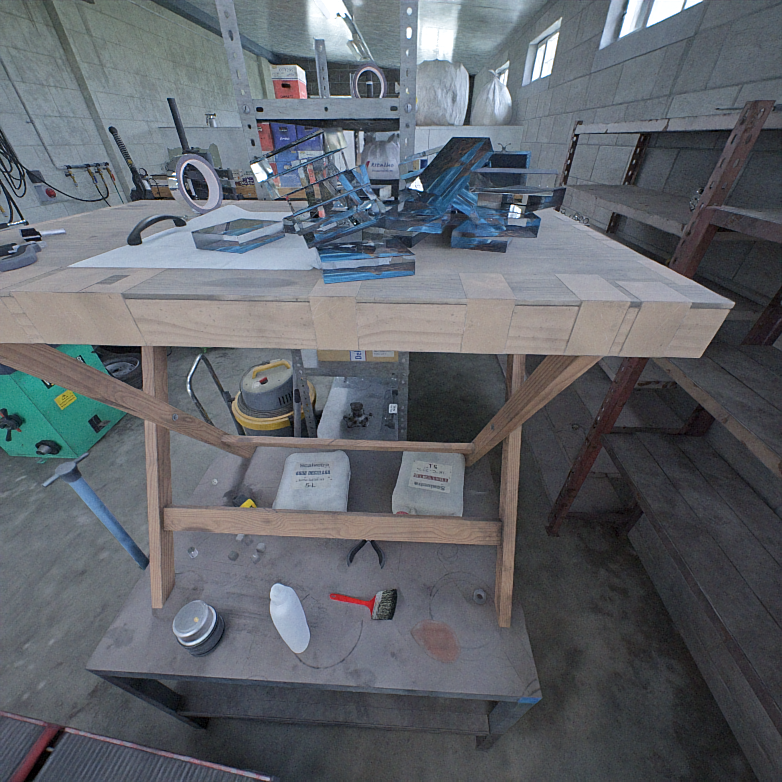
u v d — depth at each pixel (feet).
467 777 3.761
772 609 2.837
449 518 2.834
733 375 3.193
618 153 6.600
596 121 7.430
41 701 4.279
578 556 5.744
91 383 2.115
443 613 2.906
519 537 6.020
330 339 1.177
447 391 9.498
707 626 4.401
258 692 3.619
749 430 2.593
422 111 12.662
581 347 1.148
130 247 1.560
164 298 1.116
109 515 3.676
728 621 2.770
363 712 3.491
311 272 1.278
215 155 13.301
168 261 1.386
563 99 9.124
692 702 4.255
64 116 9.727
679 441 4.412
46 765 2.016
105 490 6.849
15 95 8.517
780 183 3.670
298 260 1.396
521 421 2.308
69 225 1.990
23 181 8.667
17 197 8.619
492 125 12.955
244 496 3.599
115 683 2.851
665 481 3.900
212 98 16.340
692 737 4.007
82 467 7.331
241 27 16.617
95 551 5.836
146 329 1.191
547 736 4.017
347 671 2.592
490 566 3.224
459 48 16.583
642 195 4.999
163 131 13.002
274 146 11.756
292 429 5.698
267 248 1.542
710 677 4.338
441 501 3.315
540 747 3.945
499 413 2.597
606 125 4.746
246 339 1.195
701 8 4.747
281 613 2.218
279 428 5.595
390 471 4.148
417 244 1.612
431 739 4.000
